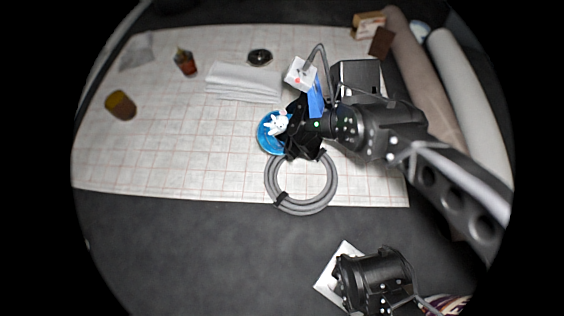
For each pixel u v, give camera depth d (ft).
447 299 1.131
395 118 0.676
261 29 2.524
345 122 0.768
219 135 1.850
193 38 2.459
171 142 1.815
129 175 1.674
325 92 2.079
